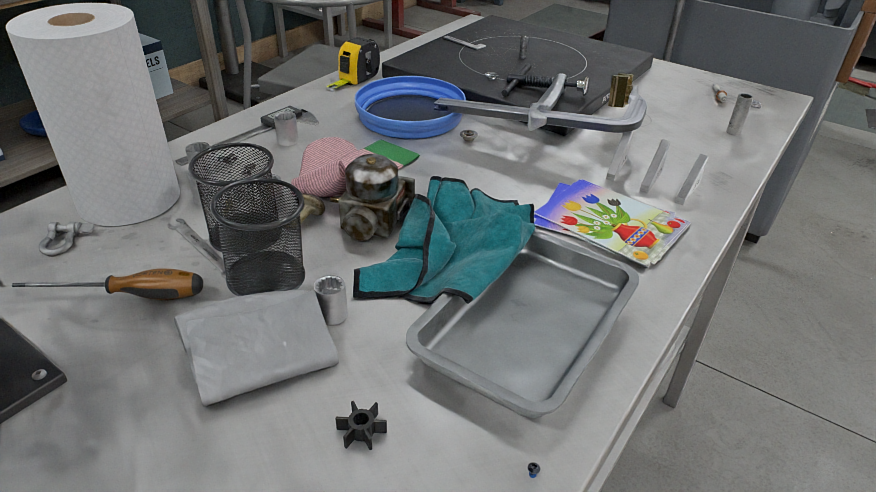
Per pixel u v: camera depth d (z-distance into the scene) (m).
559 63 1.161
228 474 0.501
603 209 0.814
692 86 1.169
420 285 0.678
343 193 0.758
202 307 0.593
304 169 0.877
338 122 1.007
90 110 0.675
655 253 0.741
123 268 0.701
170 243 0.740
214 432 0.532
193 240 0.741
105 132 0.694
